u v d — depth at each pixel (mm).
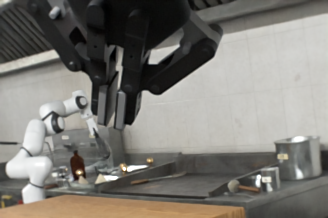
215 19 3589
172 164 3999
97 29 400
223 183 3018
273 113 3534
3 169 4956
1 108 6023
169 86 419
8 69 5386
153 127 4336
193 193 3117
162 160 4237
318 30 3240
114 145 4542
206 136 3958
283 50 3428
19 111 5753
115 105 445
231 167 3653
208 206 2023
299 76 3368
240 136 3743
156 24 393
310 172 3065
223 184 3008
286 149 3083
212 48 391
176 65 407
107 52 417
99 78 430
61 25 419
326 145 3287
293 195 2916
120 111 447
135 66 410
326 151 3240
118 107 445
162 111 4246
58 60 5088
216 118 3875
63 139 4993
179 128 4138
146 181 3743
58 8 413
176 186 3430
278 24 3432
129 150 4569
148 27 396
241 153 3675
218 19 3609
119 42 409
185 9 383
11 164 3348
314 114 3323
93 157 4618
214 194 2967
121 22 399
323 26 3214
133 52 403
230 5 3402
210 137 3933
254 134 3658
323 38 3223
